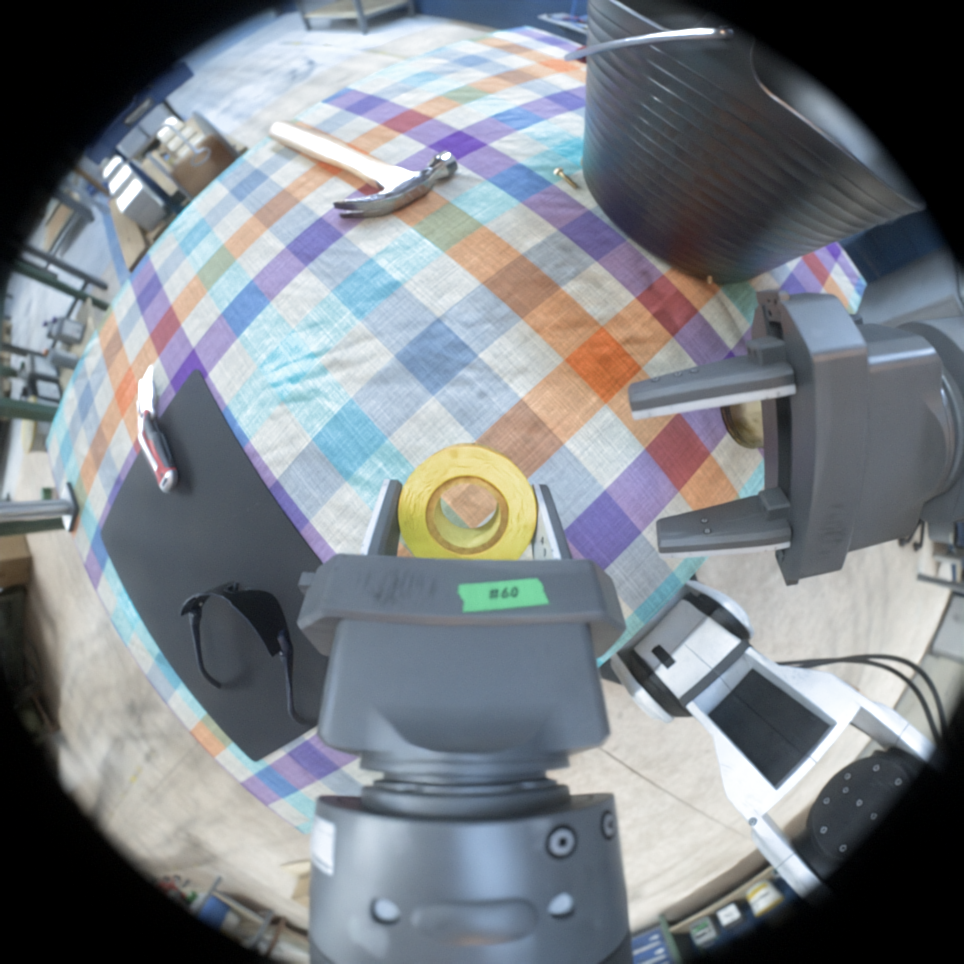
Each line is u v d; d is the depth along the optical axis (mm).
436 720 74
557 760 69
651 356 279
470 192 279
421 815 52
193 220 281
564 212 278
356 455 281
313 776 284
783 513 107
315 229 280
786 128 68
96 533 284
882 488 69
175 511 280
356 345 280
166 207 570
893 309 649
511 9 791
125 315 282
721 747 222
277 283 280
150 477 280
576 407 280
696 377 101
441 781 62
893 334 55
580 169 277
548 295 279
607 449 280
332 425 281
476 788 59
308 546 279
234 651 280
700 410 279
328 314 280
